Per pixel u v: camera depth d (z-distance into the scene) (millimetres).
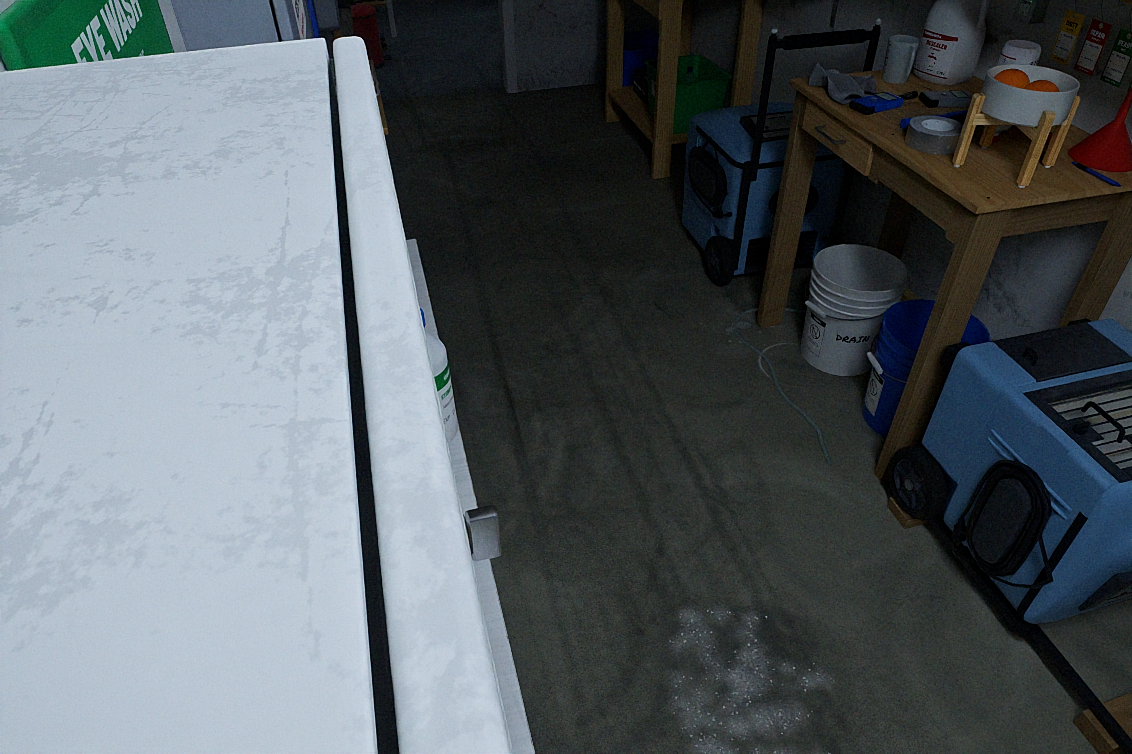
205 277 140
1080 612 1737
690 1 4054
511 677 738
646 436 2390
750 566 2008
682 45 4196
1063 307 2123
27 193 169
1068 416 1663
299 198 164
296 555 91
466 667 80
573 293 3015
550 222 3465
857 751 1632
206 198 165
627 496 2202
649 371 2636
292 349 123
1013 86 1607
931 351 1911
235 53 246
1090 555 1553
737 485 2227
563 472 2278
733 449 2340
